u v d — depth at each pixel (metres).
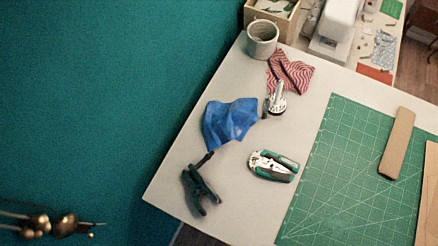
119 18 0.554
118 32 0.569
